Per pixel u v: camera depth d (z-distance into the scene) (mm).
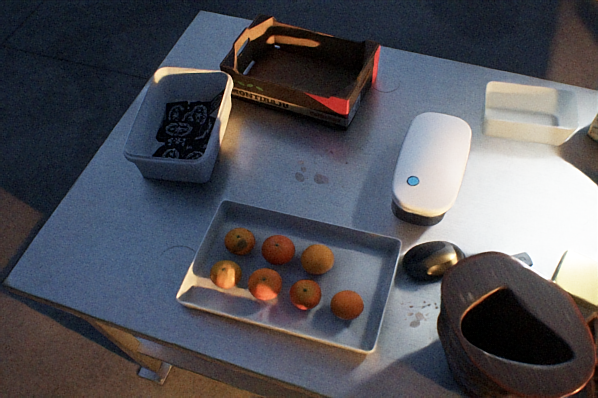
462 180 1172
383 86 1328
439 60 1369
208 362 1569
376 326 994
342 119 1224
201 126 1262
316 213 1142
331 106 1200
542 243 1083
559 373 756
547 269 1053
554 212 1120
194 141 1248
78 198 1187
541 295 818
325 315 1018
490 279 836
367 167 1200
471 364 783
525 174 1174
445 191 1059
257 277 1010
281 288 1028
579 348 773
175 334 1013
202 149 1235
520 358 911
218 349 995
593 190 1145
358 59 1321
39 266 1101
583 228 1098
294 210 1148
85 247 1120
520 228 1103
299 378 961
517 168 1183
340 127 1251
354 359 975
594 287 1001
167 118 1285
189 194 1180
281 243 1047
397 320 1011
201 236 1123
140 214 1158
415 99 1302
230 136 1263
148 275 1080
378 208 1142
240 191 1179
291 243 1057
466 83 1323
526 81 1320
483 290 827
